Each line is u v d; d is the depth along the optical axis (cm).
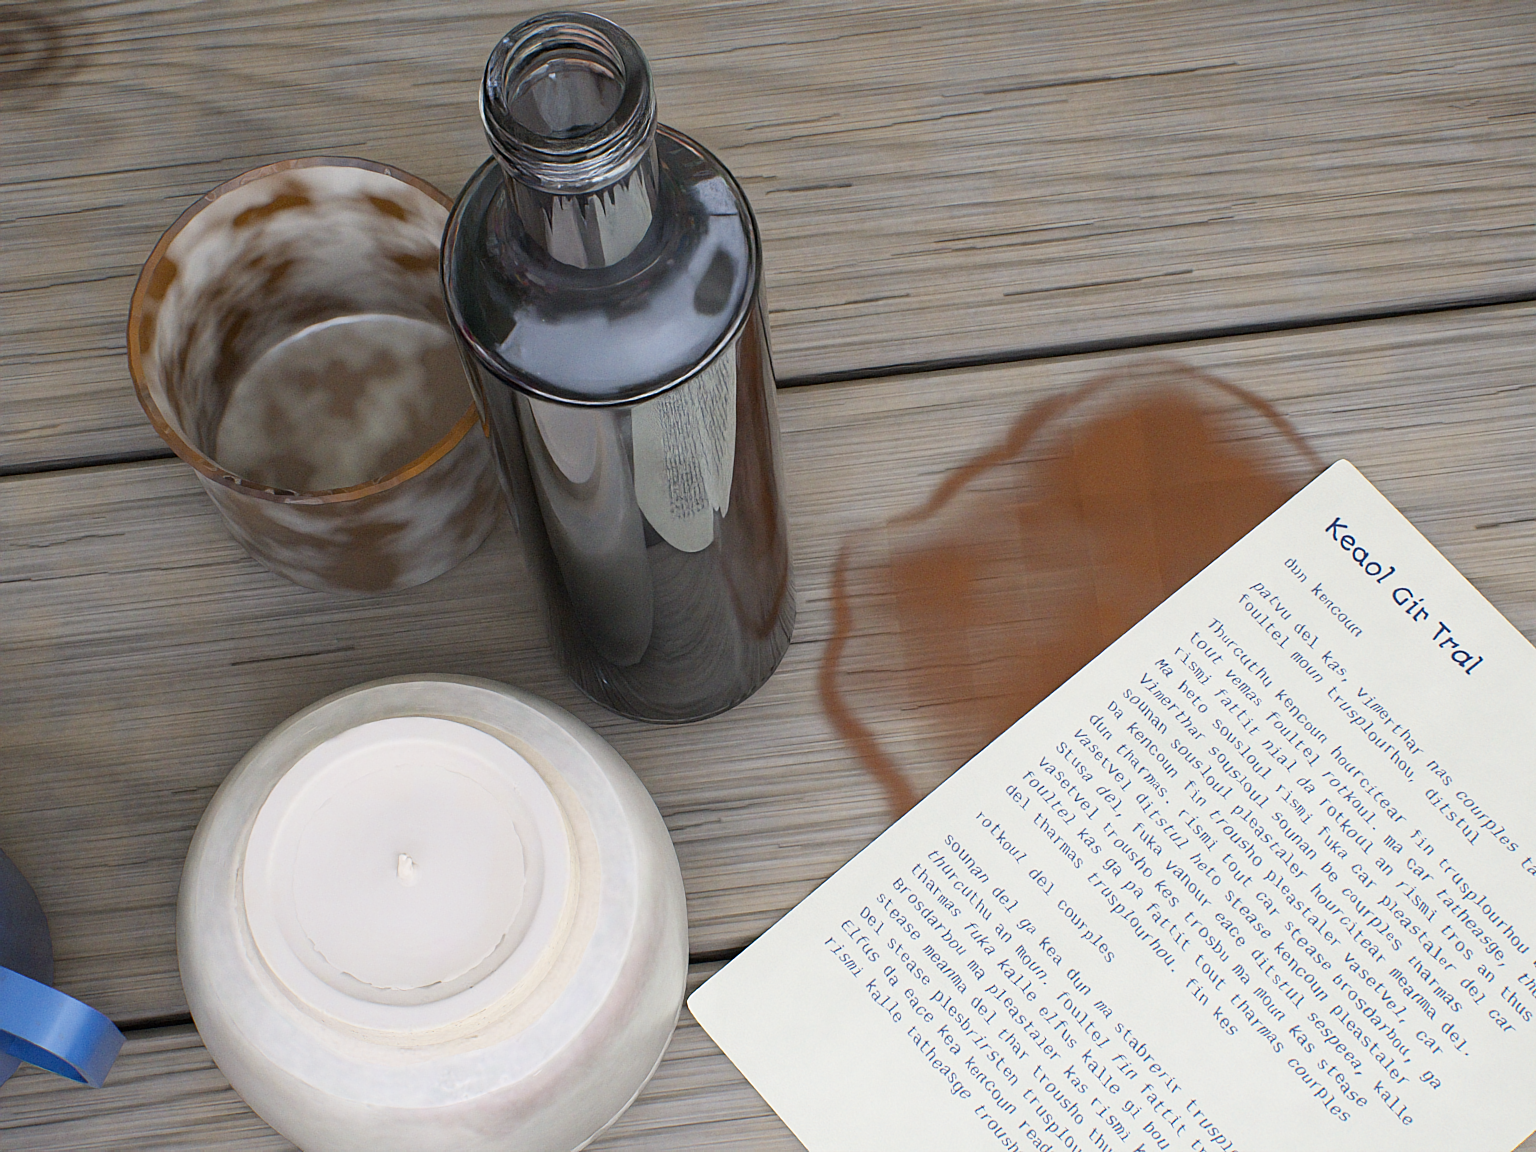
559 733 78.0
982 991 82.3
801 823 83.9
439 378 87.8
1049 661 85.0
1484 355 87.3
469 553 85.9
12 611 86.4
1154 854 83.2
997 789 83.9
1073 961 82.5
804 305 88.4
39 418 88.1
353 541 82.0
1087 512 86.2
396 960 75.4
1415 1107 81.1
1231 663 84.8
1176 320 88.0
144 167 90.3
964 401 87.4
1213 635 85.0
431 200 81.1
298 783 76.3
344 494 78.4
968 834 83.6
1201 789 83.8
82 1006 76.7
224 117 90.7
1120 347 88.7
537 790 76.0
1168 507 86.2
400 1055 75.2
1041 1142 81.1
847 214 89.2
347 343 88.2
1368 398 87.0
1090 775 83.9
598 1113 78.9
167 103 90.9
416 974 75.2
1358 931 82.5
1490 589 85.3
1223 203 88.9
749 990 82.5
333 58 91.2
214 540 86.9
